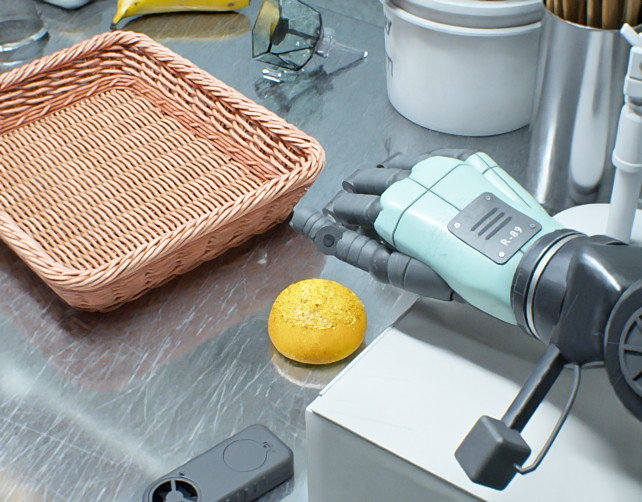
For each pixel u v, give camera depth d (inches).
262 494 29.46
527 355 24.85
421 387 24.16
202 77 41.43
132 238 36.97
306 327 32.66
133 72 44.33
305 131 42.73
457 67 40.42
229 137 41.03
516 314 22.75
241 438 29.98
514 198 24.39
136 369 33.09
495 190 24.33
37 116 42.87
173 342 33.96
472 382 24.25
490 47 39.72
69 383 32.65
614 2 33.99
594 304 20.88
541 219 23.66
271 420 31.50
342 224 26.19
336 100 44.43
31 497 29.34
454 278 23.55
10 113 42.50
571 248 21.89
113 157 40.78
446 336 25.37
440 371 24.52
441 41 39.95
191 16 50.21
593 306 20.90
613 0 33.92
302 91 44.99
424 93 41.82
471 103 41.34
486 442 20.11
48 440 30.92
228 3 49.61
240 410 31.80
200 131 41.77
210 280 36.15
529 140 38.67
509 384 24.18
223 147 41.01
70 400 32.12
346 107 44.02
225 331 34.32
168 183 39.47
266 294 35.60
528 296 22.33
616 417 23.35
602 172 37.52
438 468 22.41
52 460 30.36
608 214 37.03
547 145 37.54
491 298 23.09
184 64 42.16
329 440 23.97
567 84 35.71
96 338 34.12
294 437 31.00
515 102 41.67
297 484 29.71
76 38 48.90
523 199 24.36
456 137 42.33
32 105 44.62
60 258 36.46
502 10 38.57
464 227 23.62
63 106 43.47
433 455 22.68
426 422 23.38
